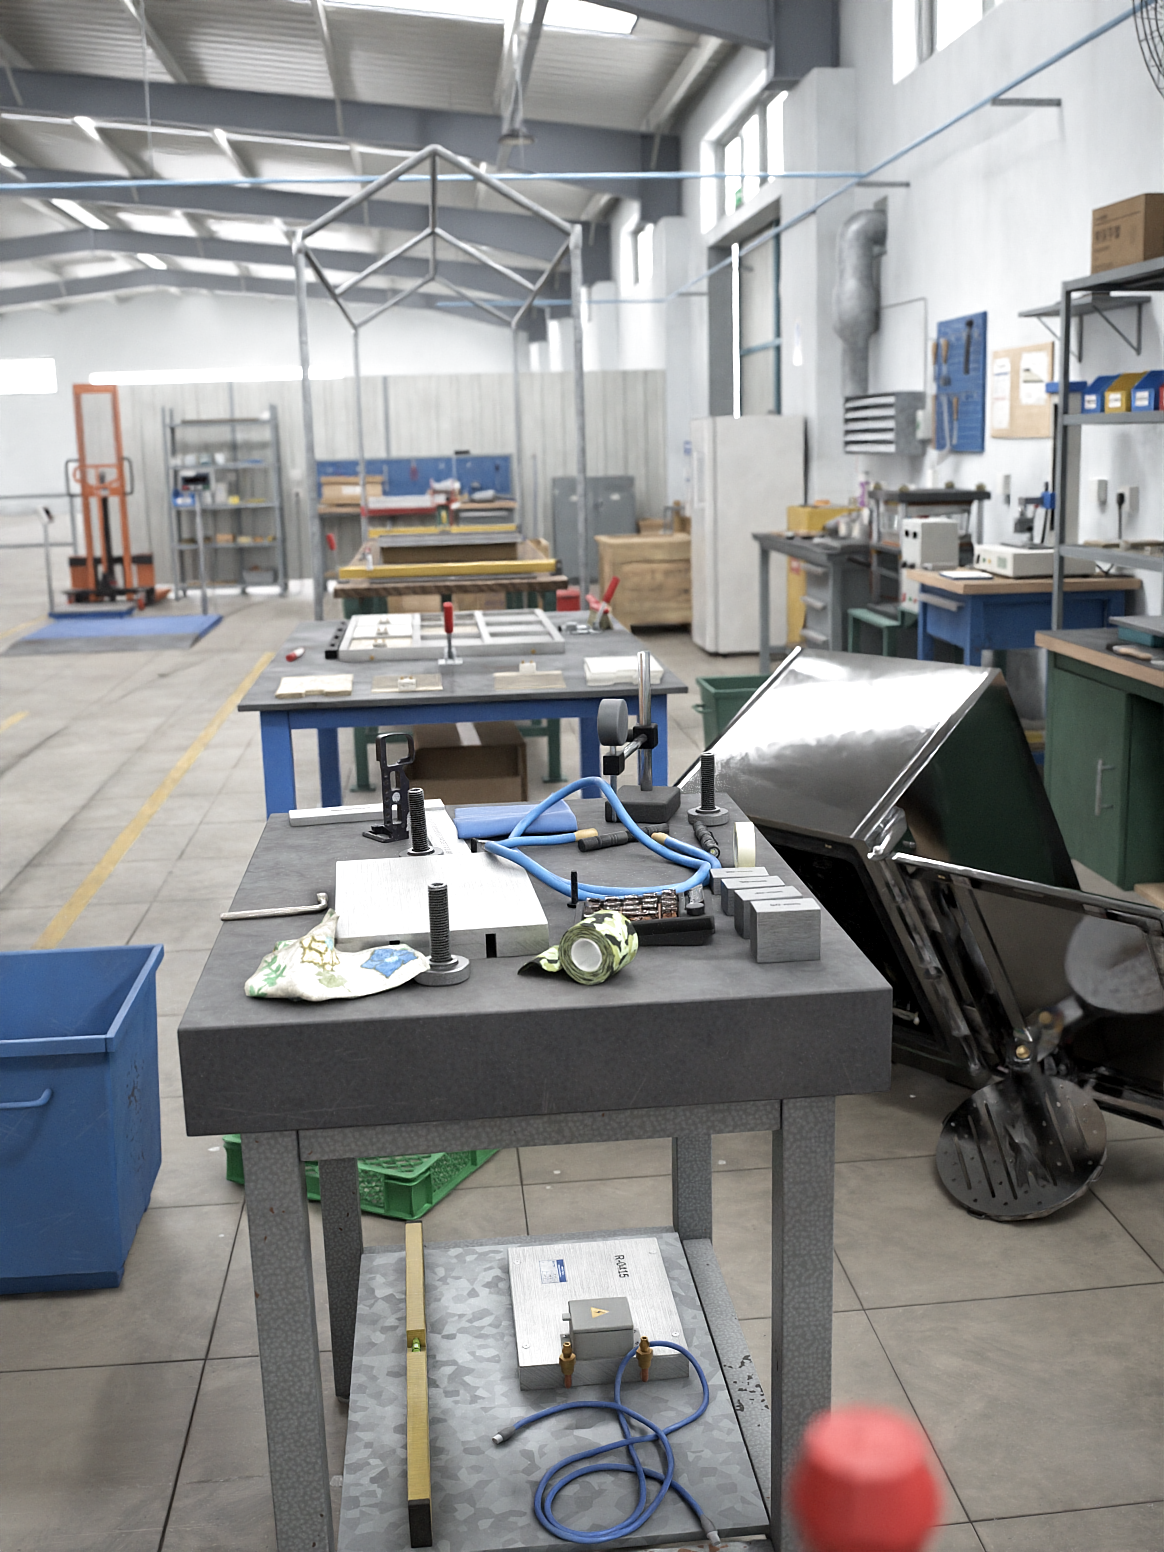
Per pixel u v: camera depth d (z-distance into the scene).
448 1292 2.038
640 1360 1.798
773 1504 1.554
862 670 3.200
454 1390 1.822
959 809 2.970
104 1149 2.399
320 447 14.801
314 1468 1.457
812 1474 0.328
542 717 3.371
